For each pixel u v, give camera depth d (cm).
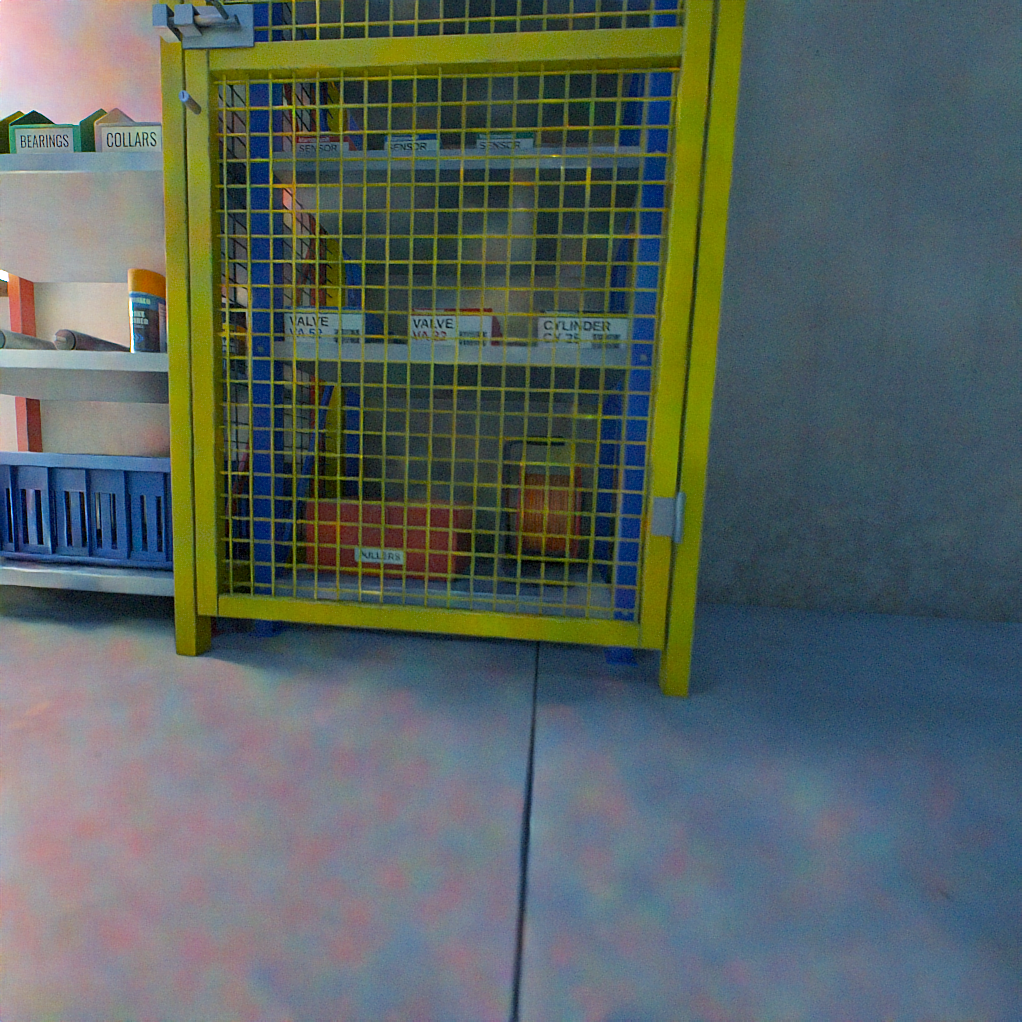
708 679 80.6
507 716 65.6
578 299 126.5
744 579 129.4
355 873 39.4
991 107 113.6
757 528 127.8
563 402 124.6
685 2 65.0
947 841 45.9
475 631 75.4
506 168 80.1
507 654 87.6
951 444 121.4
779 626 111.9
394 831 44.1
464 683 75.1
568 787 51.4
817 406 123.5
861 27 114.5
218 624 96.6
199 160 72.2
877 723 68.2
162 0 70.7
